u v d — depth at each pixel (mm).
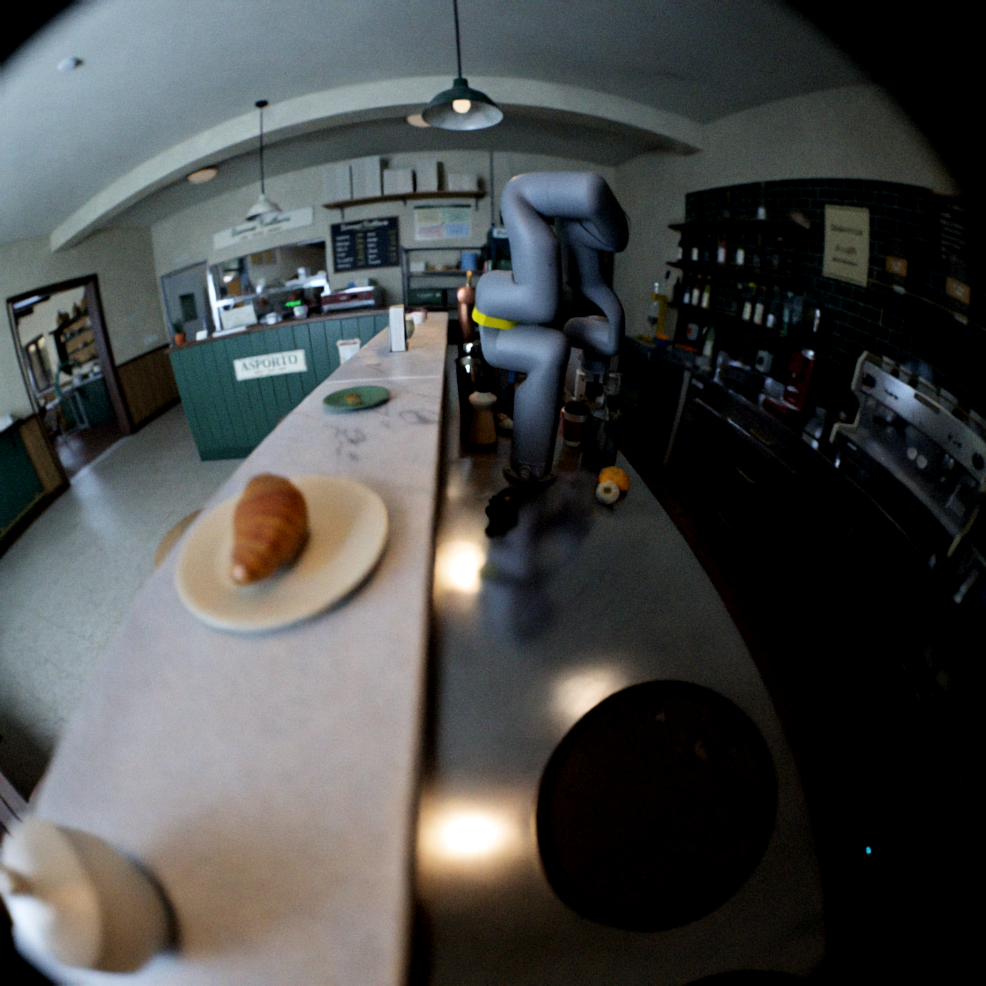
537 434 683
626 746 297
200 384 2471
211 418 2654
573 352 2082
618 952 105
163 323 4106
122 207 1774
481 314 590
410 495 362
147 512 2252
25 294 1549
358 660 211
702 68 558
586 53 841
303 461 433
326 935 72
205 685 185
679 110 1157
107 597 1520
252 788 135
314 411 582
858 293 704
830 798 438
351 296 3586
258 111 1411
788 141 607
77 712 140
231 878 88
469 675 399
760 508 1297
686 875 154
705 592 463
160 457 3083
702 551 1743
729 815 191
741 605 1385
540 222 436
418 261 3853
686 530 1906
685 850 178
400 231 3623
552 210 427
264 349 2332
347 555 278
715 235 1739
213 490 2475
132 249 2995
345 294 3572
